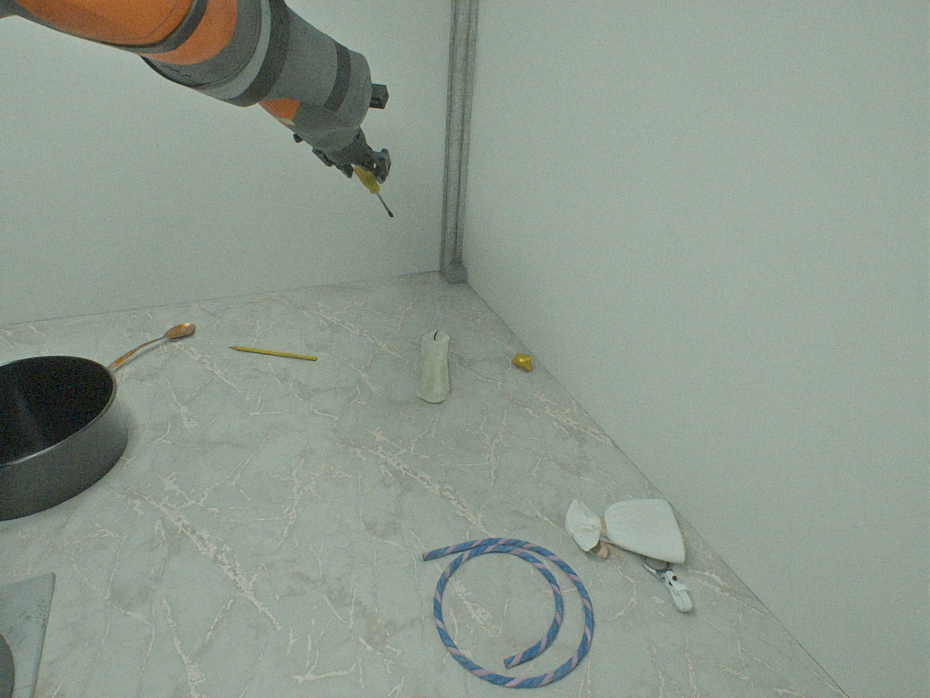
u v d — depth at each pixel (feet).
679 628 2.096
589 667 1.954
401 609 2.089
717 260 2.132
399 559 2.268
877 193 1.581
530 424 3.019
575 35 2.687
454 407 3.099
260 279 3.992
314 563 2.228
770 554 2.129
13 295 3.428
